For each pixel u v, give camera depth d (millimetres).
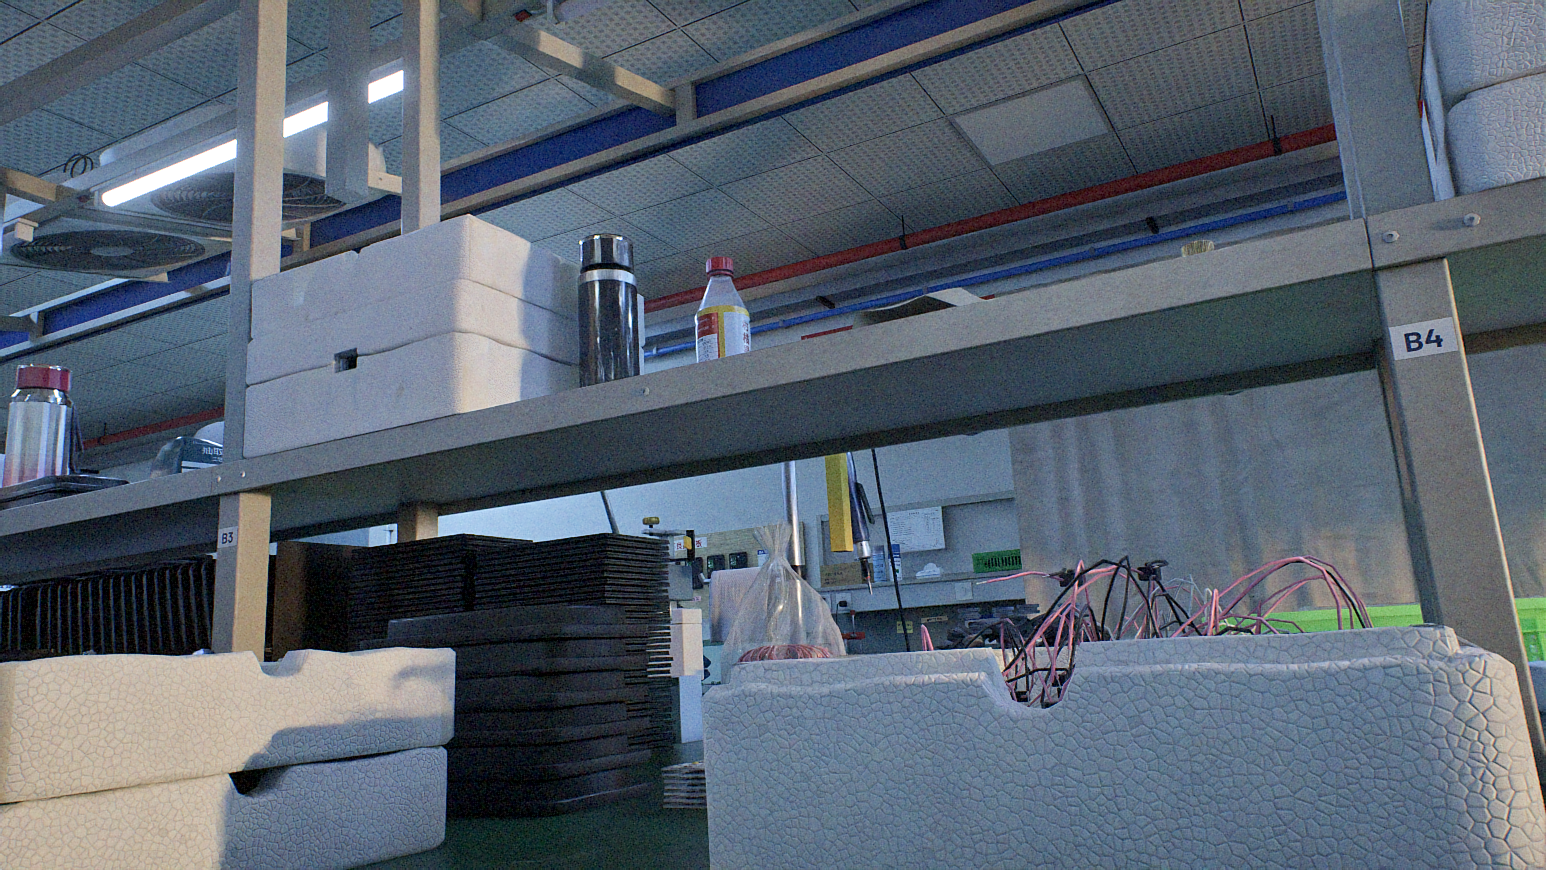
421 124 1595
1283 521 2640
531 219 5531
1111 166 5314
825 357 891
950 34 1960
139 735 466
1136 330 871
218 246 2766
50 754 435
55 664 441
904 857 354
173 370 7752
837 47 2110
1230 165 4949
